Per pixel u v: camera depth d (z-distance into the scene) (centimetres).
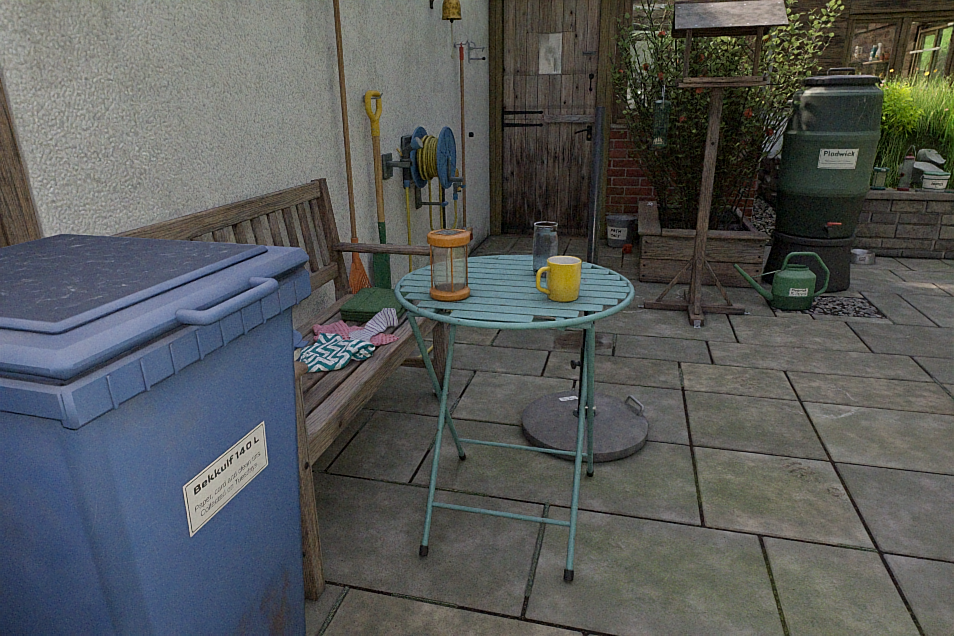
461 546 170.5
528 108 515.2
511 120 521.9
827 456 210.7
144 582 79.6
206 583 92.2
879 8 696.2
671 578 158.0
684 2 303.4
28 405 64.8
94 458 70.1
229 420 92.5
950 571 158.8
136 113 154.0
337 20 241.0
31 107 127.3
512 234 551.8
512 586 156.3
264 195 203.0
